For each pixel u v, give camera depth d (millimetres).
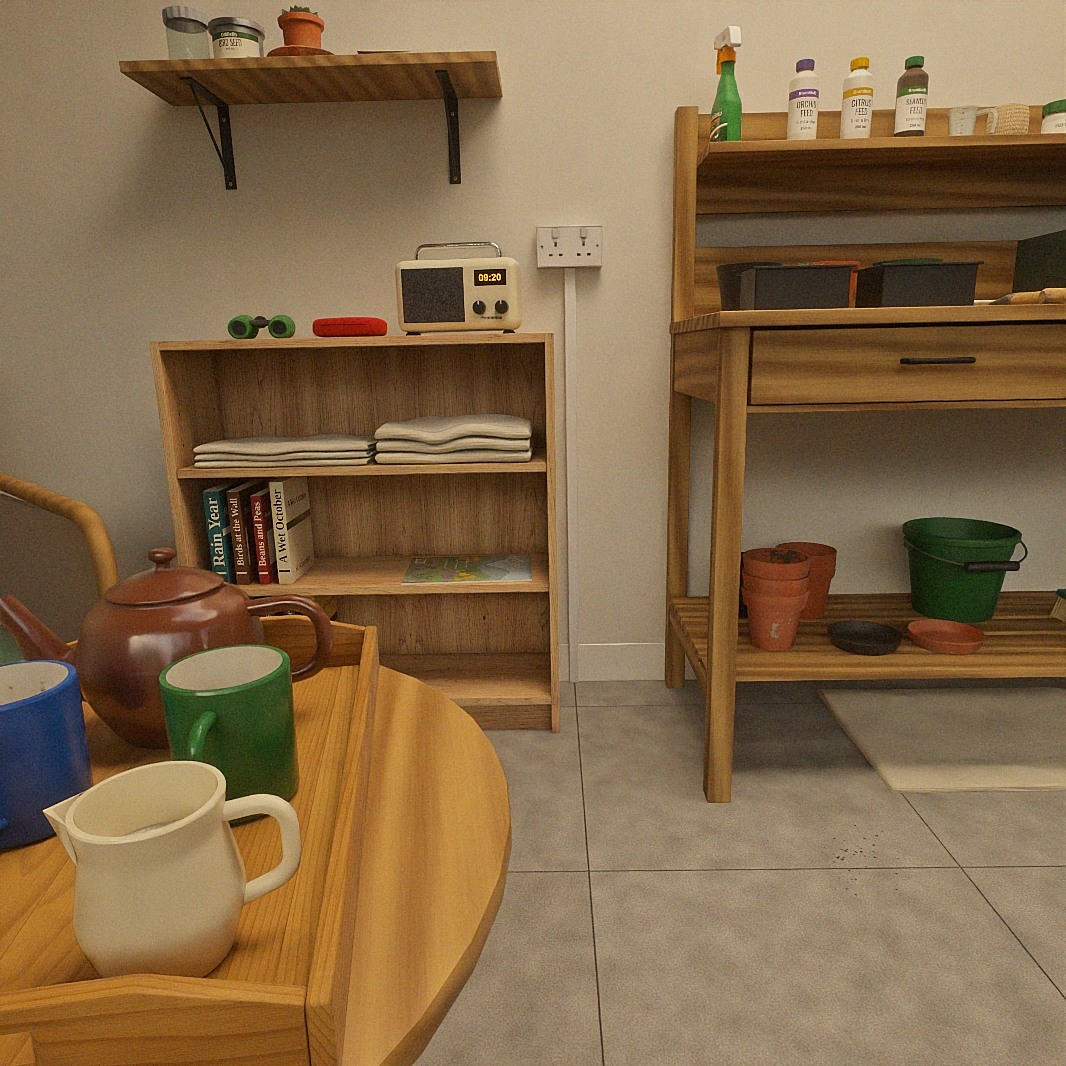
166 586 589
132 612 574
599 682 1974
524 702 1699
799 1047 934
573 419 1818
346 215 1735
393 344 1524
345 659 751
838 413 1824
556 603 1645
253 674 552
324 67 1476
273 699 498
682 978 1041
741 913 1158
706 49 1649
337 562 1844
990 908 1157
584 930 1130
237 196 1728
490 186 1717
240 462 1599
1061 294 1255
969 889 1198
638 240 1740
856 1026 962
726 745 1412
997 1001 994
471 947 409
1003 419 1823
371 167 1711
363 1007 369
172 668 514
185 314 1788
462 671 1840
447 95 1639
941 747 1610
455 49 1484
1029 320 1229
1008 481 1856
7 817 473
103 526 1143
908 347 1246
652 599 1935
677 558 1854
